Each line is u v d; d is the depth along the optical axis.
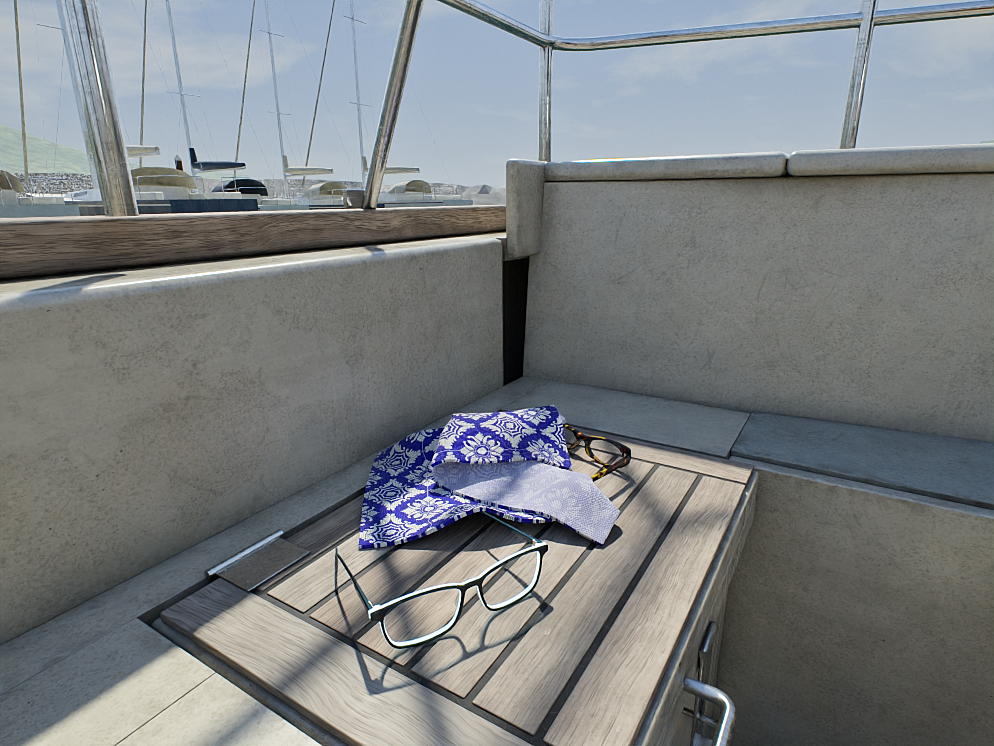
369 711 0.336
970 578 0.568
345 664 0.370
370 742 0.317
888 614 0.617
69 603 0.425
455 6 0.793
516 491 0.569
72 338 0.401
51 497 0.405
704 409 0.812
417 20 0.599
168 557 0.485
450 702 0.342
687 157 0.781
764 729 0.731
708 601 0.448
